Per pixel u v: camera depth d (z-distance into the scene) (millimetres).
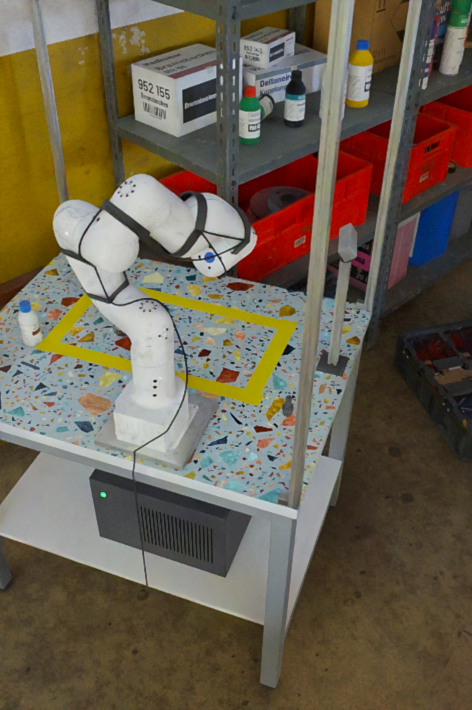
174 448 1390
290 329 1709
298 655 1866
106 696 1778
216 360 1620
